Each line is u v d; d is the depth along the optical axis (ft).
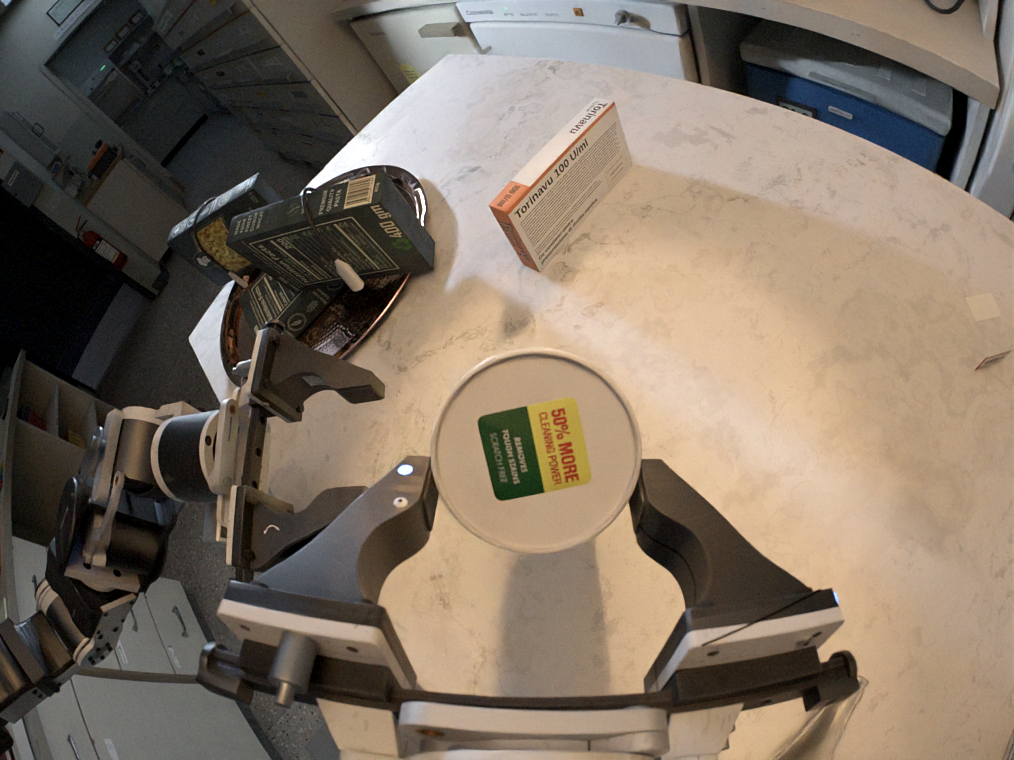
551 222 1.472
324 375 0.826
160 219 8.761
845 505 0.960
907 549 0.845
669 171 1.545
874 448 0.975
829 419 1.053
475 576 1.248
